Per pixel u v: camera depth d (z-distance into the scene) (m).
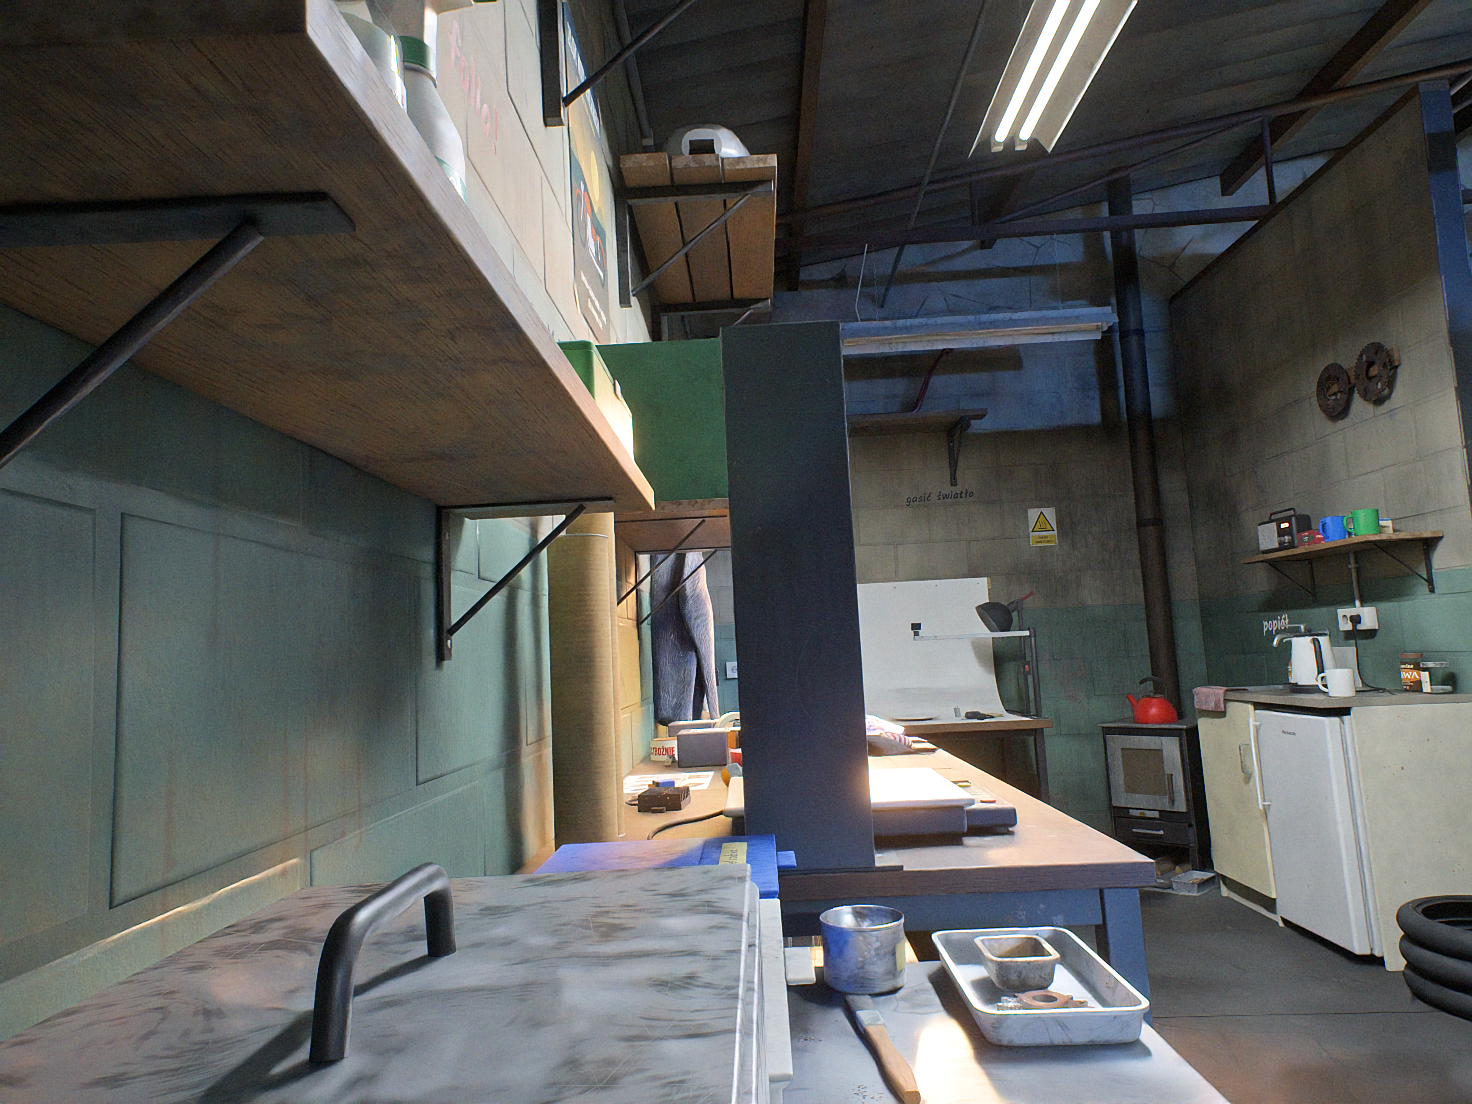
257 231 0.342
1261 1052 2.663
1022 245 5.589
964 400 5.481
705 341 1.898
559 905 0.362
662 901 0.360
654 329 3.261
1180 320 5.383
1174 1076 0.719
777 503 1.104
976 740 5.278
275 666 0.624
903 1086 0.699
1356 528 3.554
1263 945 3.554
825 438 1.111
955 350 5.514
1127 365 5.118
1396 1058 2.607
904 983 0.928
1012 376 5.490
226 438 0.581
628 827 1.414
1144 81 4.365
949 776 1.736
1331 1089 2.443
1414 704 3.348
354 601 0.750
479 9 1.235
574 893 0.380
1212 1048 2.697
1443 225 3.428
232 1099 0.212
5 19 0.251
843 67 3.757
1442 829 3.301
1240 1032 2.797
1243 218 4.512
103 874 0.461
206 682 0.547
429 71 0.625
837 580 1.093
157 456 0.514
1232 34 4.146
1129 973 1.045
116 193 0.324
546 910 0.356
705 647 2.739
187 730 0.527
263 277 0.394
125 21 0.250
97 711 0.461
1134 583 5.346
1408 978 3.034
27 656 0.420
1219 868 4.205
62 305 0.415
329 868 0.685
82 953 0.444
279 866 0.619
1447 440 3.413
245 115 0.282
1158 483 5.402
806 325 1.126
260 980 0.294
